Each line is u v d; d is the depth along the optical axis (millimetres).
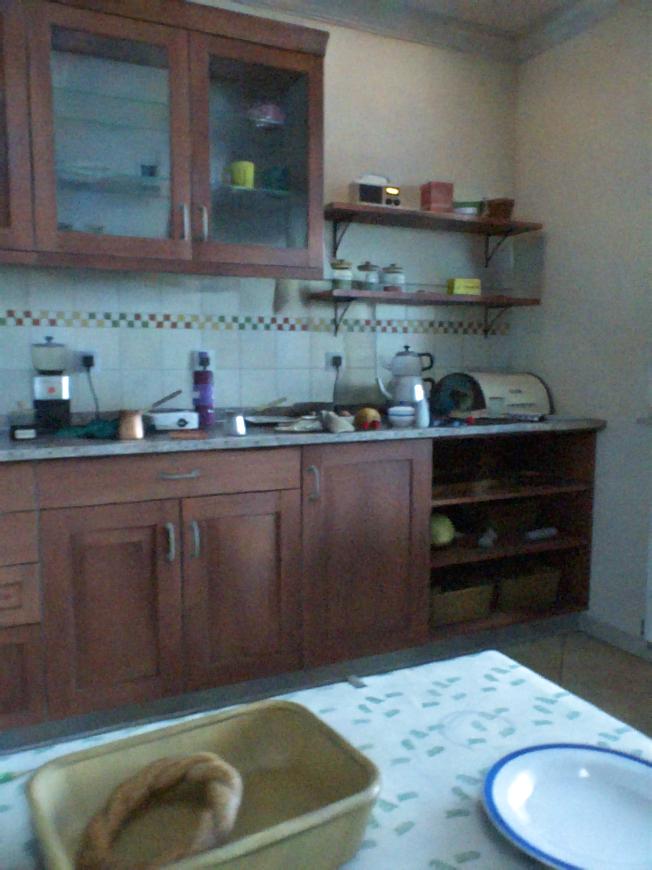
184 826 606
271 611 2359
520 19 3000
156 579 2179
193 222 2363
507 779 654
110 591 2121
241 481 2263
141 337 2643
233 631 2305
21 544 2000
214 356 2769
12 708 2041
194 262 2379
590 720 798
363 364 3055
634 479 2778
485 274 3291
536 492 2828
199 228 2373
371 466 2470
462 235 3215
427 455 2558
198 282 2714
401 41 2986
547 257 3142
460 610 2806
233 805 550
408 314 3126
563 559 3110
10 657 2020
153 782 601
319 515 2395
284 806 633
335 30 2856
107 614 2124
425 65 3047
